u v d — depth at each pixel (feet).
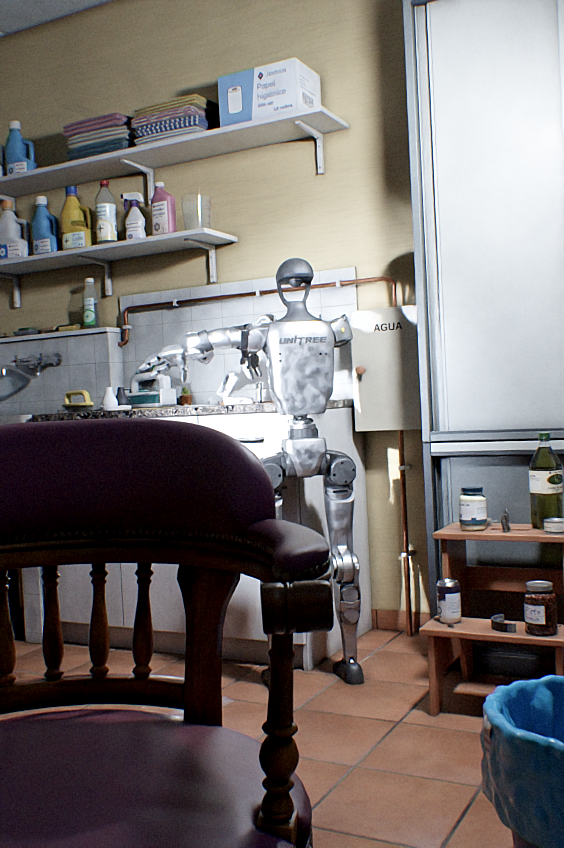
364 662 9.501
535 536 7.814
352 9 10.697
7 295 13.548
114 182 12.495
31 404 12.970
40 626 10.920
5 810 2.521
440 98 8.942
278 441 9.263
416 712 7.918
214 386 11.816
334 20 10.813
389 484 10.733
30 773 2.772
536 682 5.582
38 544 3.560
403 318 10.067
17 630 11.242
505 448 8.708
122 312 12.486
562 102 8.329
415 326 10.003
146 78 12.161
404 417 10.112
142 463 3.492
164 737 3.049
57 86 12.909
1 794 2.628
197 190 11.849
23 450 3.539
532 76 8.508
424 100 9.102
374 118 10.623
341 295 10.890
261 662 9.666
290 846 2.487
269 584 2.293
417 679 8.841
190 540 3.422
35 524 3.550
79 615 10.649
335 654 9.853
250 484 3.215
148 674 3.529
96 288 12.728
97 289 12.720
